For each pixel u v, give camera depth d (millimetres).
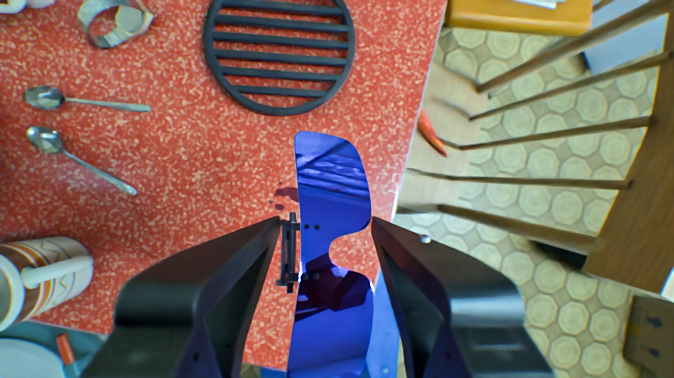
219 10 333
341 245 360
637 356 1162
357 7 358
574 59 1182
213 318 101
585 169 1192
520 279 1176
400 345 1139
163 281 70
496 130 1159
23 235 331
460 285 72
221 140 347
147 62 339
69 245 318
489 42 1152
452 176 665
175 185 344
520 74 560
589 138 1192
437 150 668
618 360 1216
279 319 356
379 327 1118
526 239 1176
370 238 363
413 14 364
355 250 362
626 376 1220
